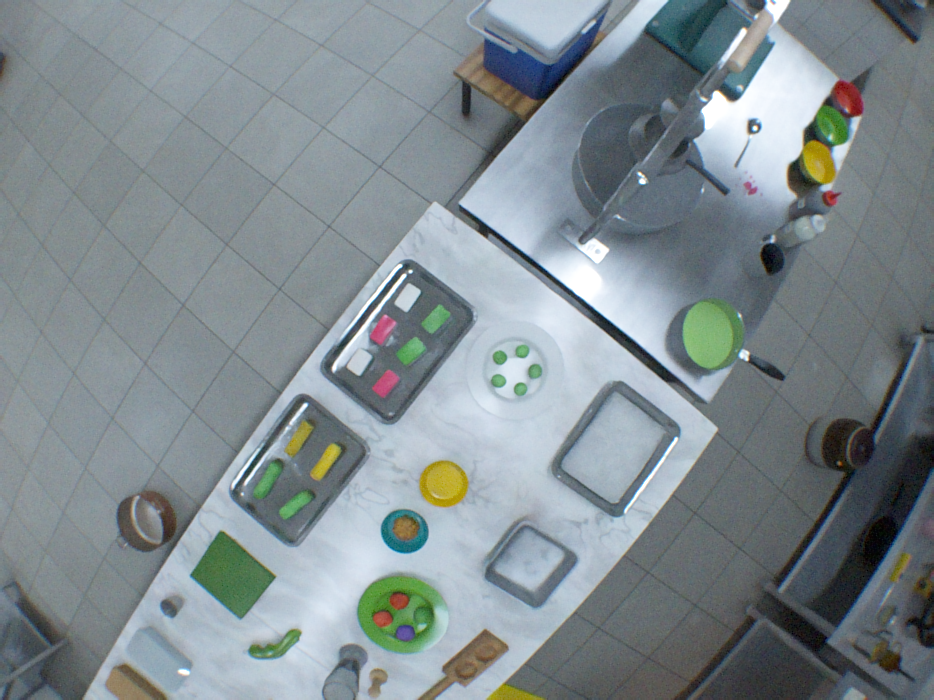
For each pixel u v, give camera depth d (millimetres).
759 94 1197
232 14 2021
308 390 1104
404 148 1983
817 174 1177
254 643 1076
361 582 1085
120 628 1892
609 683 1882
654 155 744
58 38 2032
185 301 1958
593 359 1105
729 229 1179
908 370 1776
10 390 1943
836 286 1956
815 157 1174
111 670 1015
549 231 1178
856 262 1961
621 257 1176
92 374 1946
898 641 1234
